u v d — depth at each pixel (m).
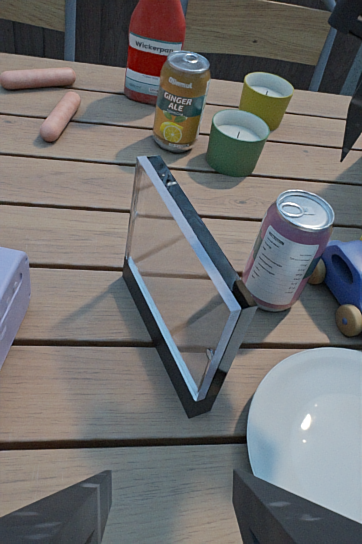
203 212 0.608
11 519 0.094
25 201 0.565
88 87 0.770
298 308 0.525
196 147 0.707
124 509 0.357
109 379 0.427
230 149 0.640
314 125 0.817
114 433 0.395
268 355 0.475
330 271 0.530
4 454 0.368
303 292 0.543
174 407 0.420
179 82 0.607
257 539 0.109
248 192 0.653
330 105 0.880
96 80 0.790
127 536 0.345
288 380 0.444
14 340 0.440
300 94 0.889
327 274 0.535
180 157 0.682
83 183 0.605
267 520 0.101
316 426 0.425
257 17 1.085
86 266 0.516
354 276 0.495
